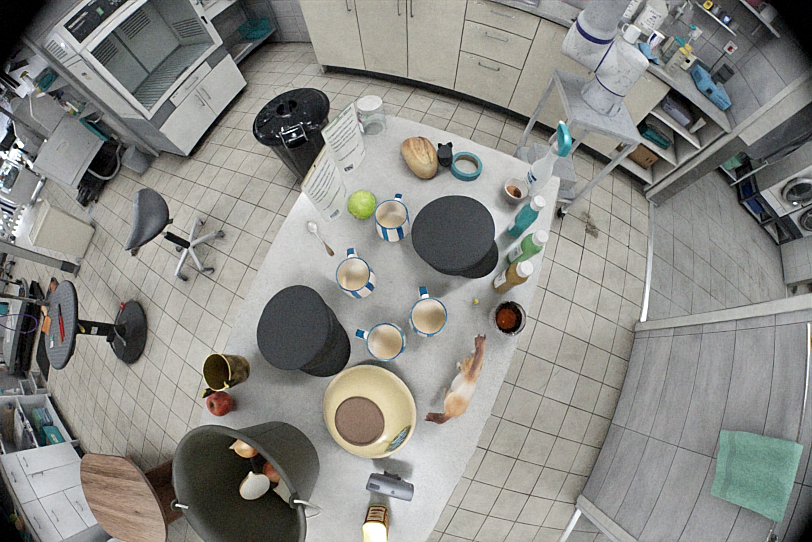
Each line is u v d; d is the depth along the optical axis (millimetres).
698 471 586
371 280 596
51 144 968
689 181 1208
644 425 1014
